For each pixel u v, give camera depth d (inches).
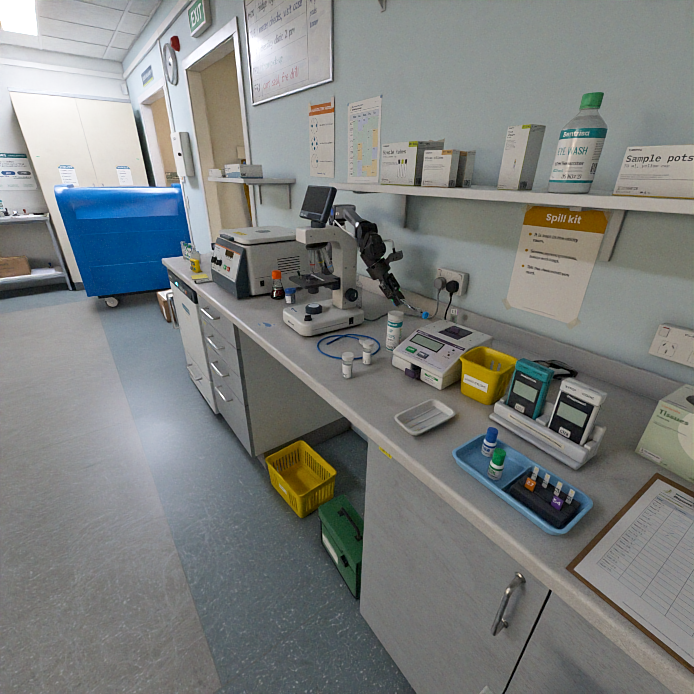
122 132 165.58
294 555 56.49
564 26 32.87
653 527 21.61
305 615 48.86
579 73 32.88
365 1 49.88
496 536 21.80
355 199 62.35
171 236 153.93
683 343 30.89
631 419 31.36
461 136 43.67
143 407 91.45
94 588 51.79
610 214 33.75
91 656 44.55
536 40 34.90
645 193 23.12
